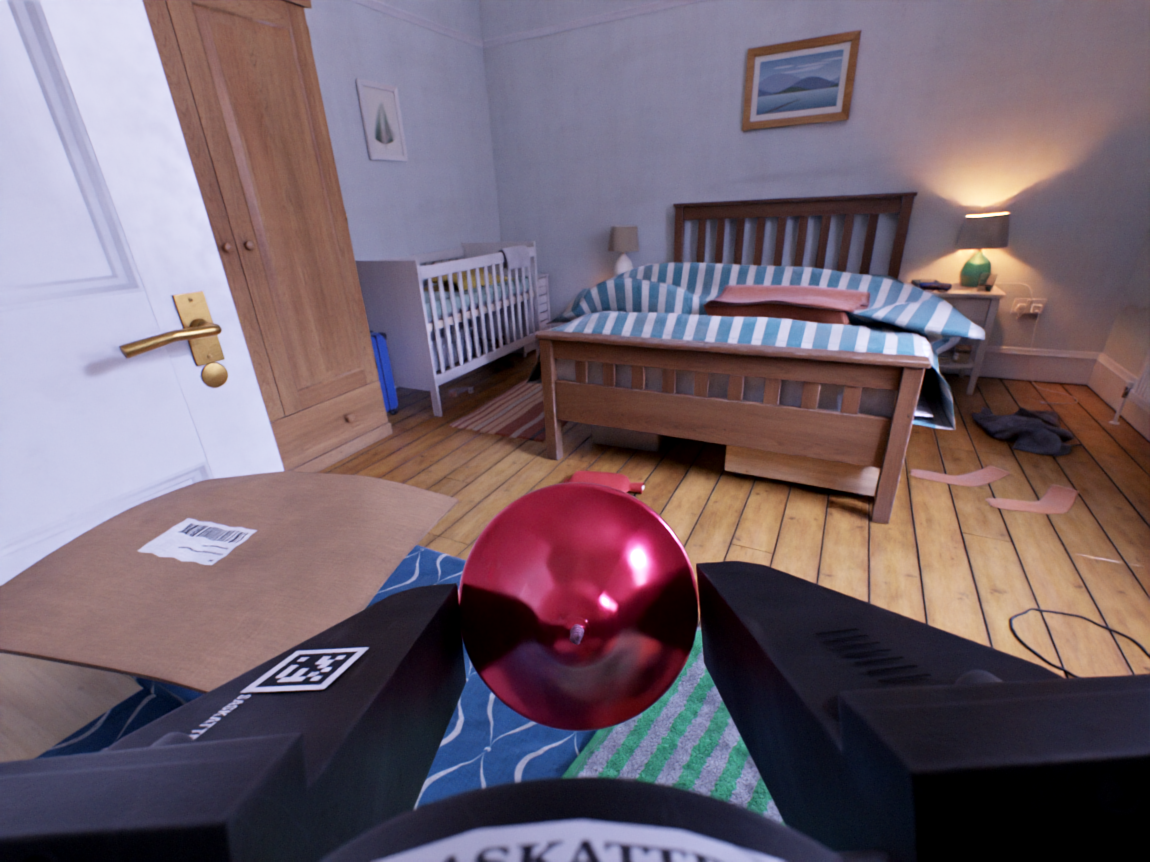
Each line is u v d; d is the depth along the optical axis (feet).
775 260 11.760
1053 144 9.236
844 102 10.249
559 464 8.266
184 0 5.939
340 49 9.778
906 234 10.440
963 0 9.077
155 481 2.510
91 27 2.065
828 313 7.120
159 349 2.436
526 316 12.647
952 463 7.655
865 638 0.271
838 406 6.313
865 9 9.689
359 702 0.251
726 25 10.733
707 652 0.406
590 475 7.537
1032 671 0.228
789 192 11.334
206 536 1.526
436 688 0.349
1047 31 8.770
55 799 0.166
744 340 6.731
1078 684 0.180
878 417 6.008
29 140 2.003
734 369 6.538
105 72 2.121
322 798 0.200
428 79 11.763
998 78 9.239
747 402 6.640
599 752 1.219
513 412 10.379
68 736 1.341
